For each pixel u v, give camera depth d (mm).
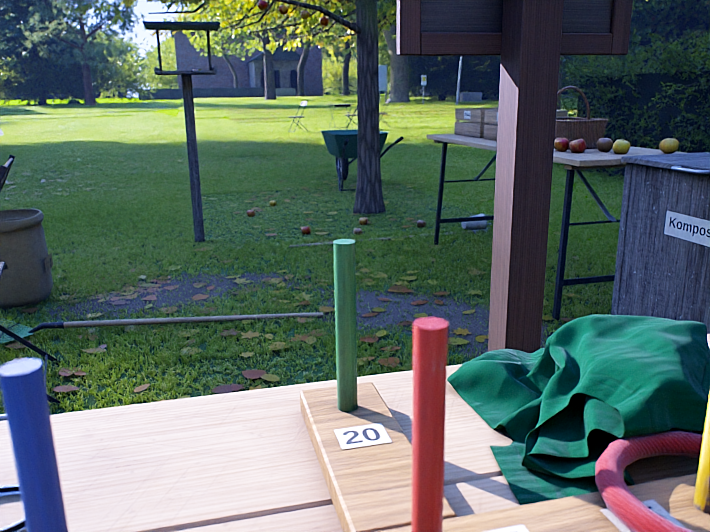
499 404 589
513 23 1001
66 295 3449
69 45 42611
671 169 2034
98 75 48772
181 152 11500
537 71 1001
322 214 5578
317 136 15191
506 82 1038
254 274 3788
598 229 4724
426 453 339
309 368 2474
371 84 5328
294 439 542
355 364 534
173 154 11116
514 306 1101
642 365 500
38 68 44663
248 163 9831
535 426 538
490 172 8002
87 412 594
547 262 3877
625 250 2374
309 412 543
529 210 1060
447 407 592
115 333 2819
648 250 2251
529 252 1081
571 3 1067
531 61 994
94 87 46372
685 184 2056
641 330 563
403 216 5445
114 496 469
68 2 38591
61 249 4449
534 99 1012
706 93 6240
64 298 3364
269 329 2904
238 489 475
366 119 5398
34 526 295
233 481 485
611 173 7725
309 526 433
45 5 43137
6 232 3109
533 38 985
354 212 5646
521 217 1060
